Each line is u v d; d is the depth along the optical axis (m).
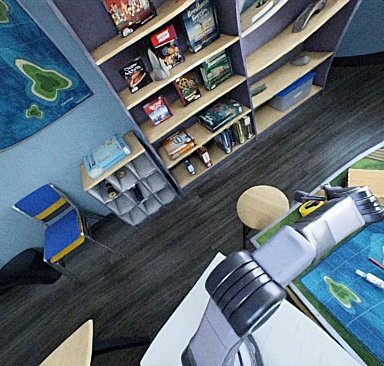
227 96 2.335
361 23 2.540
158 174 2.282
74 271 2.338
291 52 2.384
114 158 1.755
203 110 2.295
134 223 2.318
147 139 1.779
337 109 2.380
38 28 1.369
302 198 0.465
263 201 1.325
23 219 2.054
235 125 2.229
